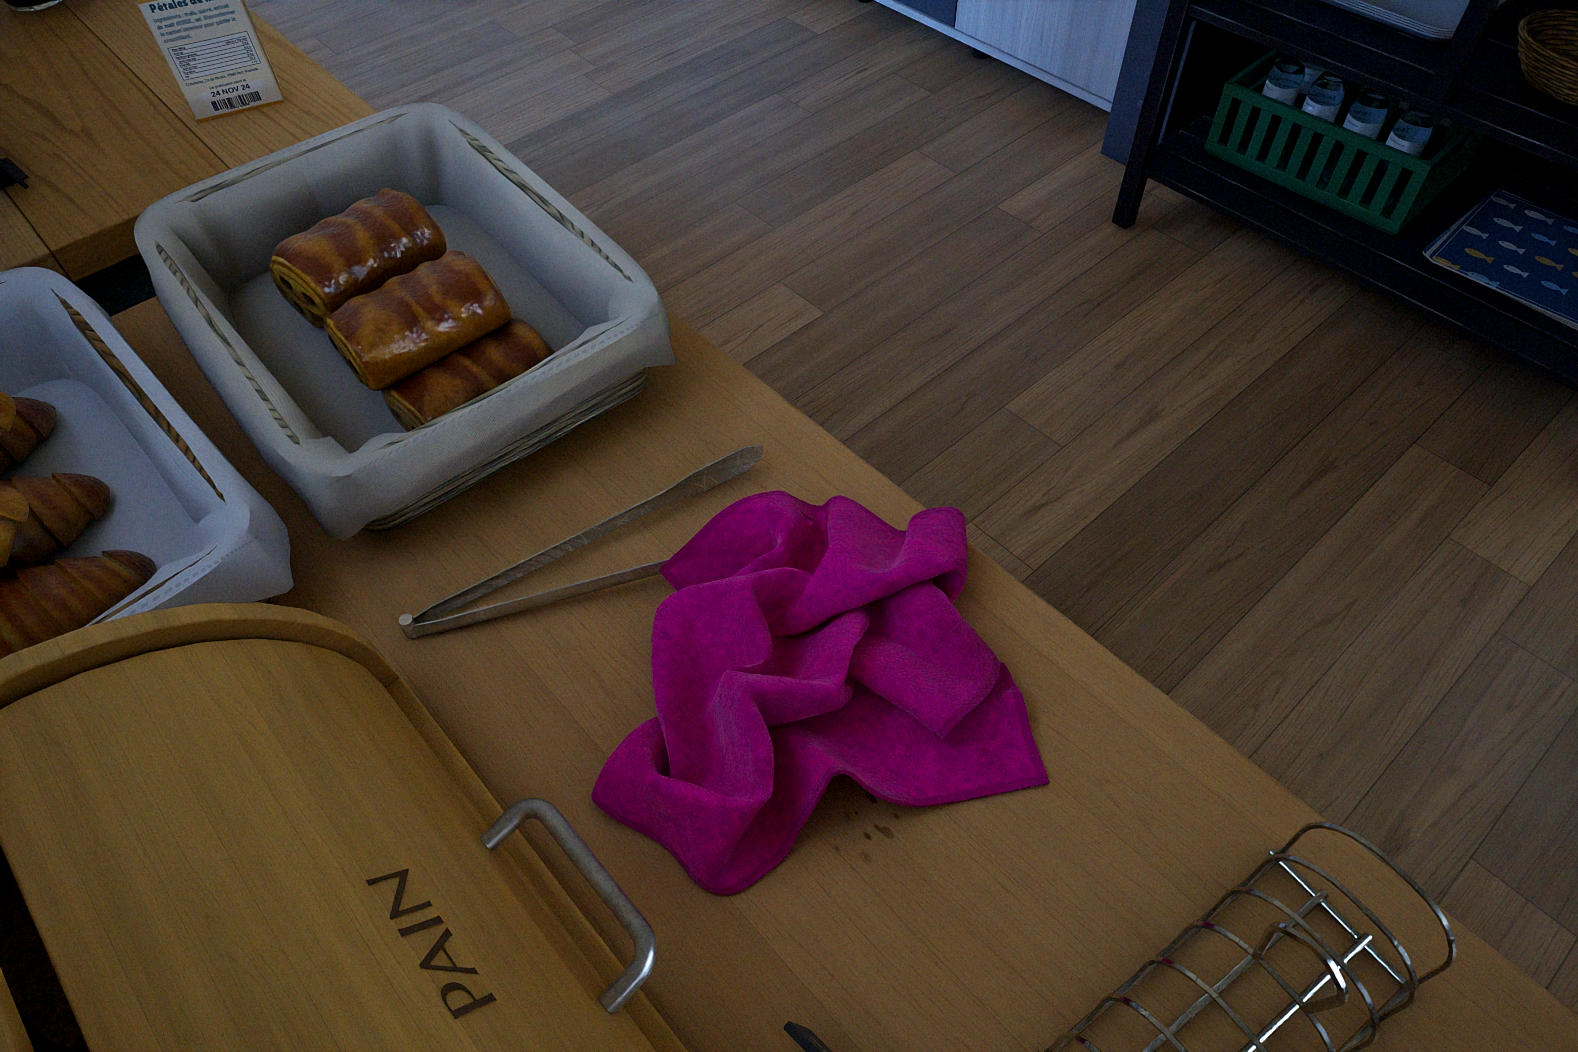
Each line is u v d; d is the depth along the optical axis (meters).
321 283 0.682
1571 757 1.423
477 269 0.672
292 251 0.689
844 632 0.555
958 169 2.319
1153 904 0.493
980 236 2.167
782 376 1.921
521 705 0.567
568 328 0.747
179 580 0.531
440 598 0.612
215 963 0.345
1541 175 2.005
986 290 2.060
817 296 2.060
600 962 0.465
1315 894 0.491
